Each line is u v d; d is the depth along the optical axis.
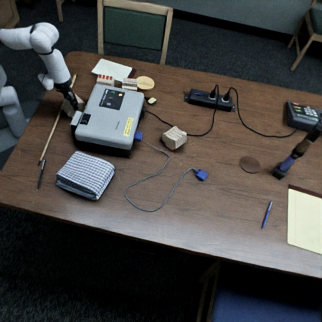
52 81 1.091
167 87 1.492
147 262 1.696
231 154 1.299
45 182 1.084
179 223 1.071
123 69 1.514
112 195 1.095
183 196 1.139
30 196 1.043
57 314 1.480
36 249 1.644
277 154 1.342
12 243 1.643
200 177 1.184
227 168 1.251
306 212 1.178
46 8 3.023
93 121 1.152
